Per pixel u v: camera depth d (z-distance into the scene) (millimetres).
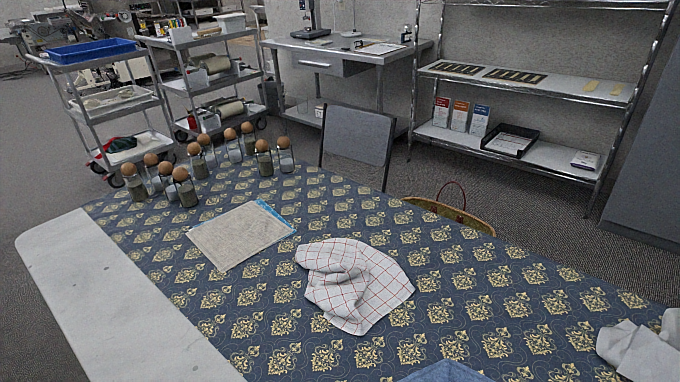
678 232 1680
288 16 3366
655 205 1693
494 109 2472
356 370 592
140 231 941
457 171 2544
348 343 635
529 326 644
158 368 616
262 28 4147
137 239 913
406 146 2920
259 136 3248
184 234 920
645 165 1650
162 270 814
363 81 3117
